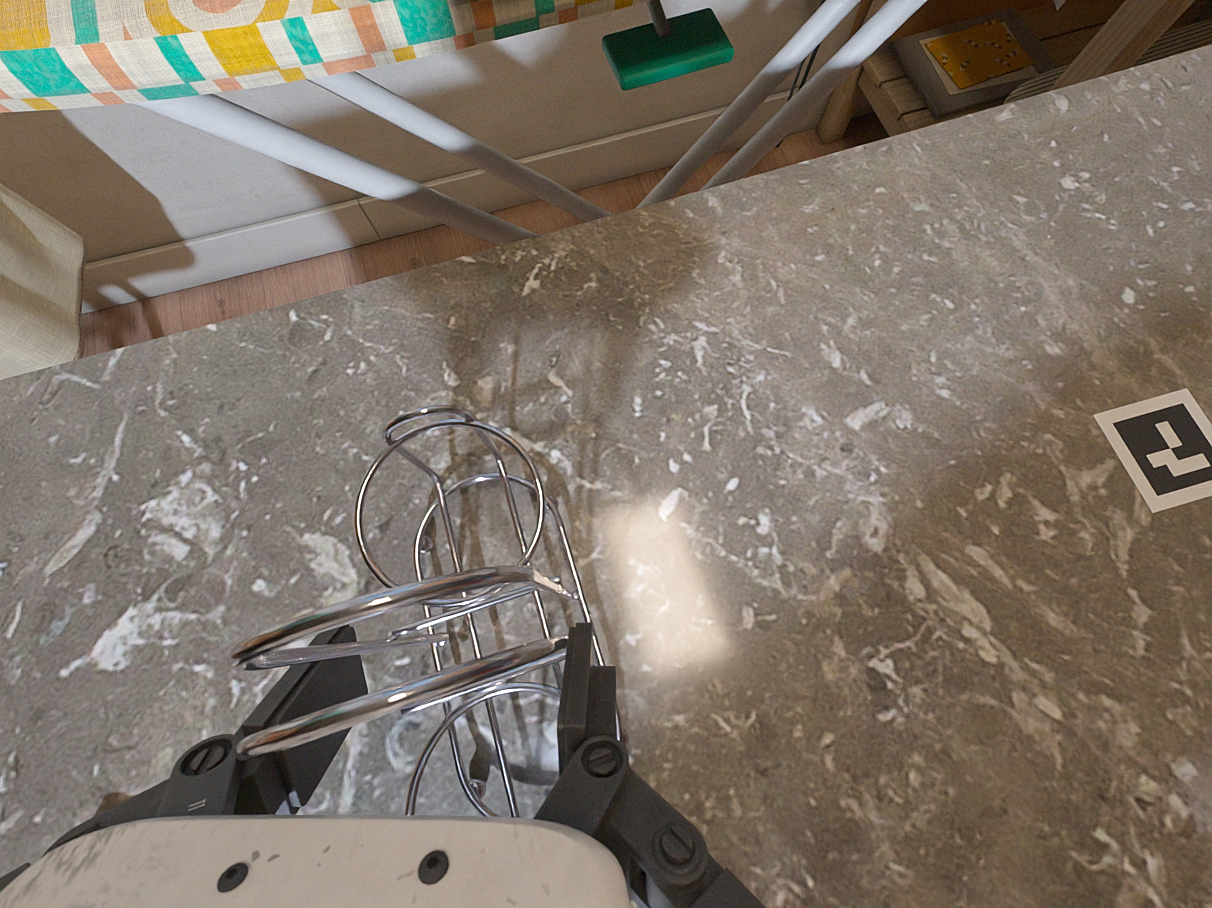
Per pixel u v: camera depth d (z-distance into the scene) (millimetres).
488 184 1202
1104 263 306
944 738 235
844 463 272
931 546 259
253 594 254
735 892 95
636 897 105
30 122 850
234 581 256
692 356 290
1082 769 232
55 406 283
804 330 294
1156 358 288
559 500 267
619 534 262
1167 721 237
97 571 258
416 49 239
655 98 1145
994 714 238
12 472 272
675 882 95
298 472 272
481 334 294
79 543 262
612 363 289
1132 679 242
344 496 268
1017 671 243
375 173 422
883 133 1347
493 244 1256
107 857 82
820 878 220
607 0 245
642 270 306
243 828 86
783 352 290
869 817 226
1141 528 262
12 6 218
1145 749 234
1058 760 233
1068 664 244
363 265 1240
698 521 263
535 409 281
